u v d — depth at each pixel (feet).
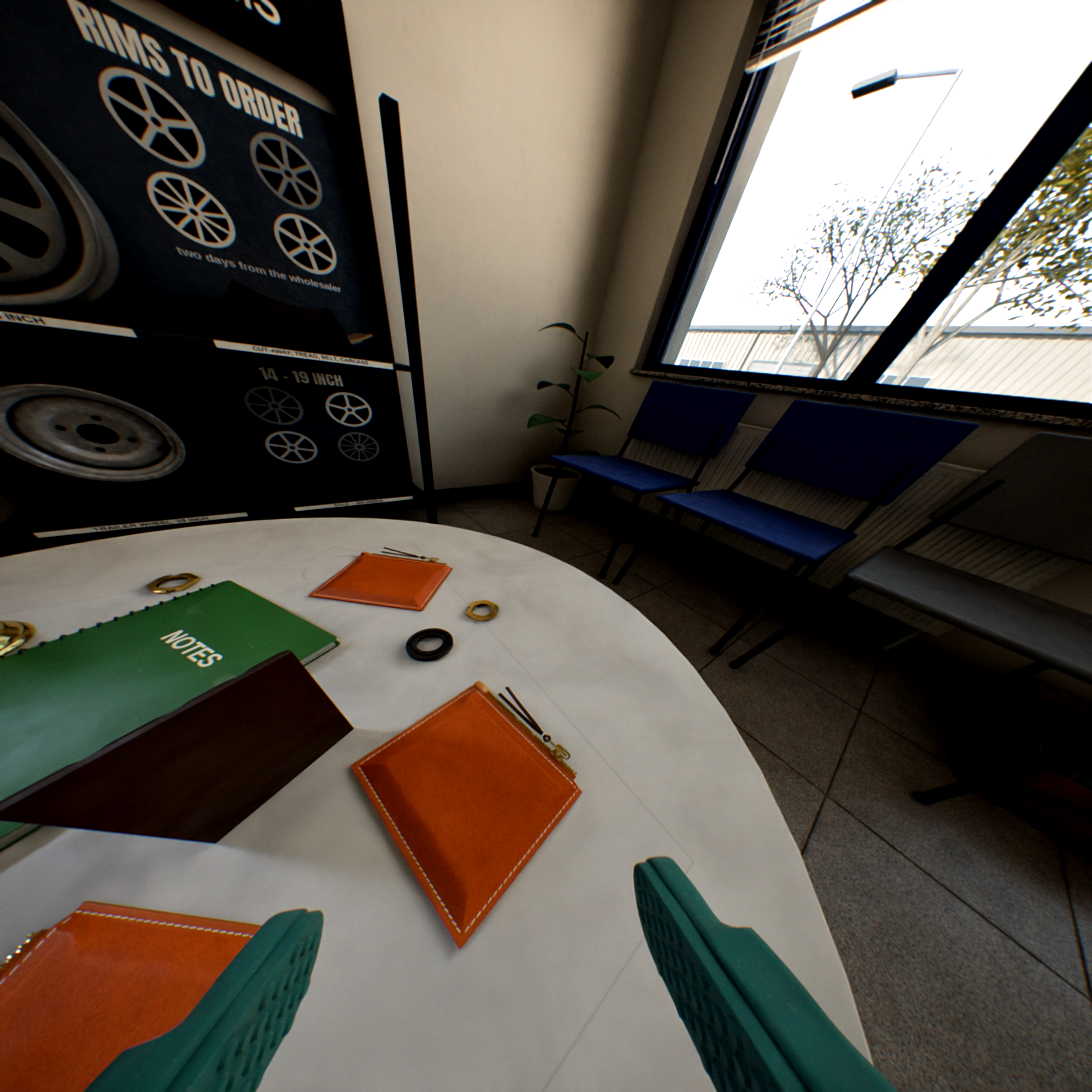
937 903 1.634
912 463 2.583
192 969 0.380
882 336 2.925
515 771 0.615
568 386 4.658
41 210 1.744
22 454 2.289
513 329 4.211
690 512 2.732
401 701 0.727
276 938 0.203
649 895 0.241
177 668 0.689
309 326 2.582
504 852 0.511
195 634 0.769
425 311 3.551
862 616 3.594
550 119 3.111
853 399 3.020
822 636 3.498
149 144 2.117
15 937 0.393
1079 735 2.535
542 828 0.552
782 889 0.532
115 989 0.362
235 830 0.503
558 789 0.598
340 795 0.560
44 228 1.780
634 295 4.313
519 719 0.728
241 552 1.125
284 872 0.471
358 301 3.189
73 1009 0.348
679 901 0.223
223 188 2.372
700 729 0.769
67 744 0.544
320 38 2.144
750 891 0.524
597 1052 0.379
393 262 3.148
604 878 0.514
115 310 2.452
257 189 2.455
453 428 4.648
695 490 4.328
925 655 3.300
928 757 2.366
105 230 2.115
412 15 2.345
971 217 2.434
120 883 0.441
